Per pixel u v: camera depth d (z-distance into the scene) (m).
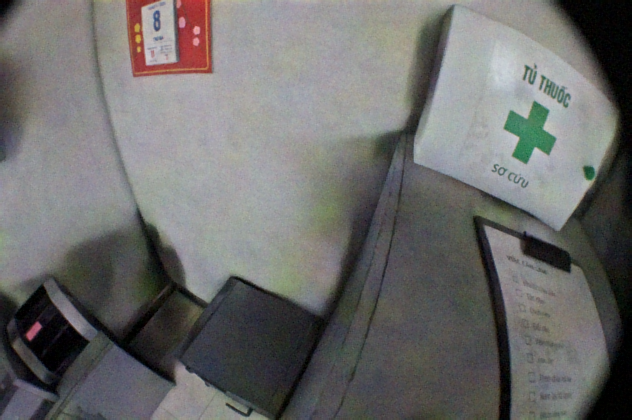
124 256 1.093
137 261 1.192
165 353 1.260
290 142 0.517
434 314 0.141
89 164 0.758
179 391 1.106
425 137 0.269
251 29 0.378
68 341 0.562
